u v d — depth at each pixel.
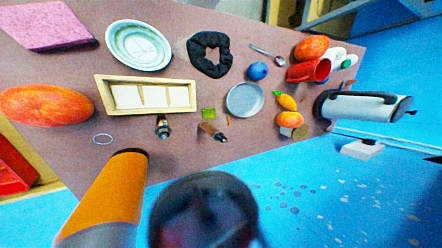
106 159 0.281
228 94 0.322
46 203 0.311
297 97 0.479
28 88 0.157
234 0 1.024
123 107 0.248
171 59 0.261
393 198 0.299
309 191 0.326
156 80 0.239
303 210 0.276
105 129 0.259
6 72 0.182
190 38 0.255
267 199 0.306
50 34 0.172
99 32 0.205
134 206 0.162
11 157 0.300
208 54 0.287
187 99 0.292
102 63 0.220
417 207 0.276
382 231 0.233
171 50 0.255
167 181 0.375
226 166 0.440
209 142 0.385
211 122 0.360
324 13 0.870
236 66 0.327
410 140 0.603
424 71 0.820
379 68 0.979
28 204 0.310
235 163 0.456
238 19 0.285
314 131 0.639
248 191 0.088
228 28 0.284
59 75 0.204
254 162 0.459
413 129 0.748
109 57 0.221
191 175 0.090
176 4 0.231
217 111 0.355
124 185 0.182
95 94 0.232
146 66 0.237
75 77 0.213
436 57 0.775
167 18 0.233
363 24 0.998
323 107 0.518
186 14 0.243
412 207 0.276
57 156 0.243
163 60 0.244
